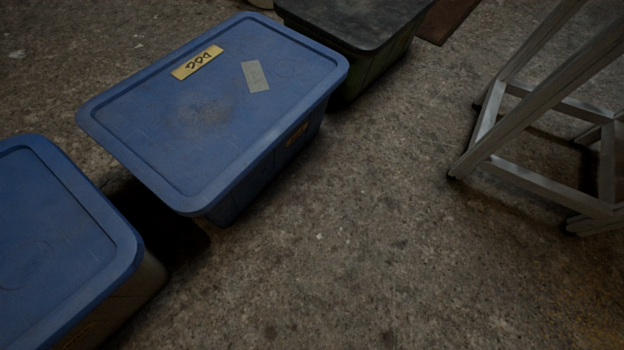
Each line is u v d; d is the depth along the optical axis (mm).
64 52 1059
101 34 1128
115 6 1234
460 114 988
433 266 704
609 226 674
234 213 692
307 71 667
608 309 673
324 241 725
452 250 728
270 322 622
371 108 983
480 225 769
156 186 480
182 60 667
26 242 430
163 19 1204
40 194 472
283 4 803
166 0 1282
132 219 732
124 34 1137
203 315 623
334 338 611
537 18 1335
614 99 1058
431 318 641
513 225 773
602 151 786
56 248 427
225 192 495
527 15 1346
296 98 618
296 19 787
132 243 428
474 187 832
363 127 935
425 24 1269
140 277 511
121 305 520
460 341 620
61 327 370
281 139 569
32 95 940
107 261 420
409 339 617
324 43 815
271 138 546
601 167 758
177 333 603
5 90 944
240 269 679
